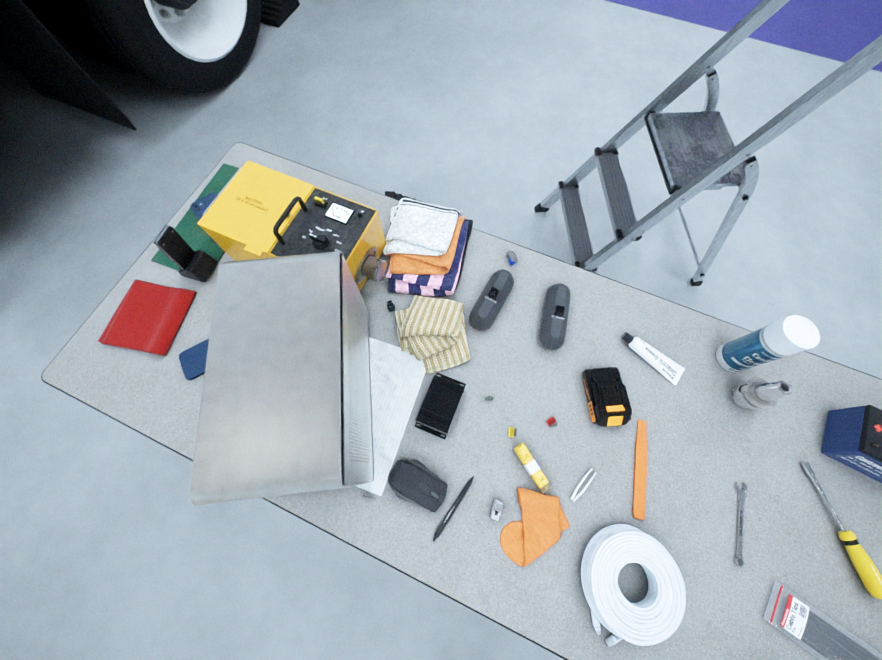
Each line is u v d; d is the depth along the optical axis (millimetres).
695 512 798
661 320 960
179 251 912
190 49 2033
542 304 976
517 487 815
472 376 905
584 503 804
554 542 771
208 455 551
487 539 778
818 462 835
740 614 732
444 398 855
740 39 1135
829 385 899
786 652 711
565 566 761
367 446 769
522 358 922
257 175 923
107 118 1890
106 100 1730
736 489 812
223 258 1023
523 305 974
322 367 601
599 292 989
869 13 2591
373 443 847
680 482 820
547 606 736
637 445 842
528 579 753
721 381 902
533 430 859
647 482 819
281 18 2503
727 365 897
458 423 864
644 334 946
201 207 1071
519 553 767
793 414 874
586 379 878
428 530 784
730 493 812
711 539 780
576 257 1622
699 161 1276
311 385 590
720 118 1350
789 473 827
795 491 814
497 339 940
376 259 921
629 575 756
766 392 802
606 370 880
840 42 2477
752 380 845
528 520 785
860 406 808
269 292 650
